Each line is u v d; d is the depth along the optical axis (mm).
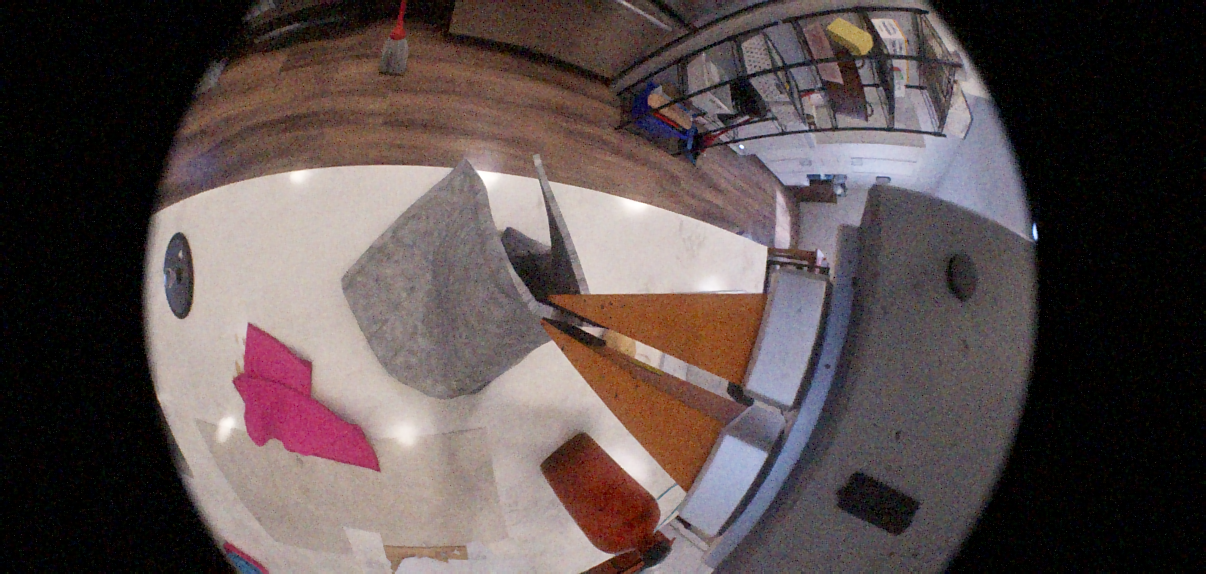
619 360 74
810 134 1261
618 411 64
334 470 159
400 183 181
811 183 2517
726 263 487
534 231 265
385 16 441
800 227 3635
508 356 156
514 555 333
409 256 197
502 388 276
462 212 184
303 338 144
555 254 177
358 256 172
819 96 1040
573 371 326
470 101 875
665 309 60
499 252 113
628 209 326
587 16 625
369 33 446
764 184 2522
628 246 337
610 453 402
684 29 631
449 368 194
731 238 485
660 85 1131
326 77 422
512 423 290
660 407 55
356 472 178
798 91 725
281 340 126
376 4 308
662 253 375
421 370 191
